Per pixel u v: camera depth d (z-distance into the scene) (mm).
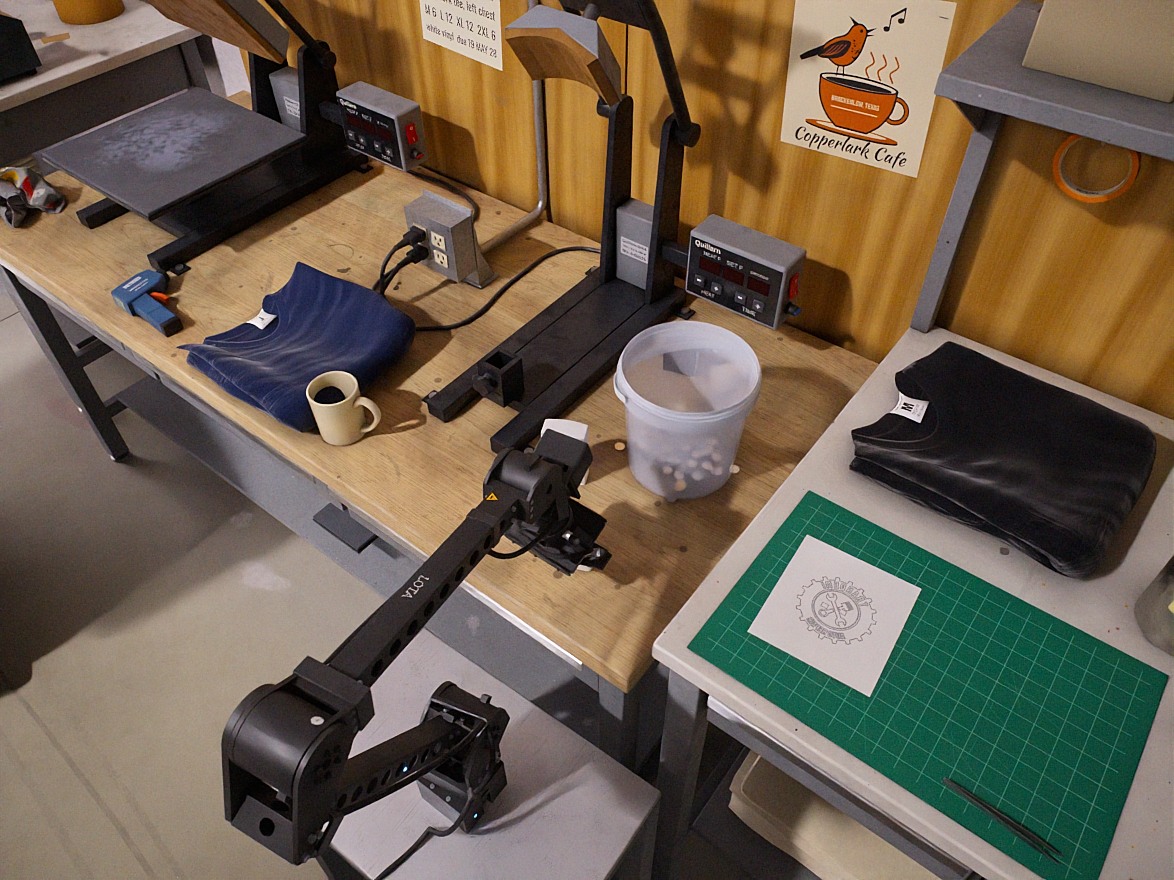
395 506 1337
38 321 2100
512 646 1820
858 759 935
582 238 1830
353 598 2141
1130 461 1144
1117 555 1114
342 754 763
